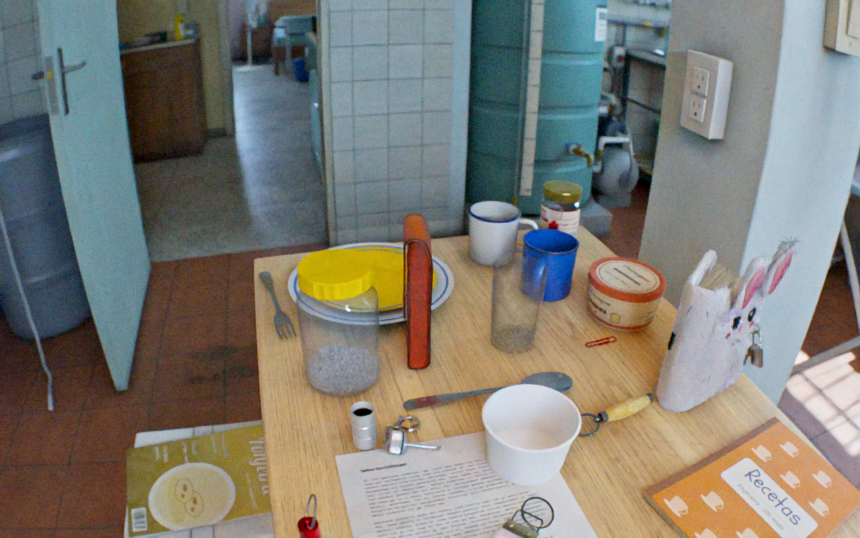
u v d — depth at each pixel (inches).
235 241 106.94
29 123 76.61
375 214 103.65
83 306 81.16
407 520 19.59
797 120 25.03
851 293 92.11
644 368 27.28
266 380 26.37
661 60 111.79
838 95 25.04
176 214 118.92
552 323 30.84
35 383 67.82
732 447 21.64
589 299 31.29
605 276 30.45
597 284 29.79
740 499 19.09
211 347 77.53
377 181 100.76
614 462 21.91
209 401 67.73
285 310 31.67
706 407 24.52
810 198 27.94
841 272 99.87
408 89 94.20
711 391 24.56
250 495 33.79
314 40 113.06
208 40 157.87
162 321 82.76
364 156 97.96
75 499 51.74
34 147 66.20
